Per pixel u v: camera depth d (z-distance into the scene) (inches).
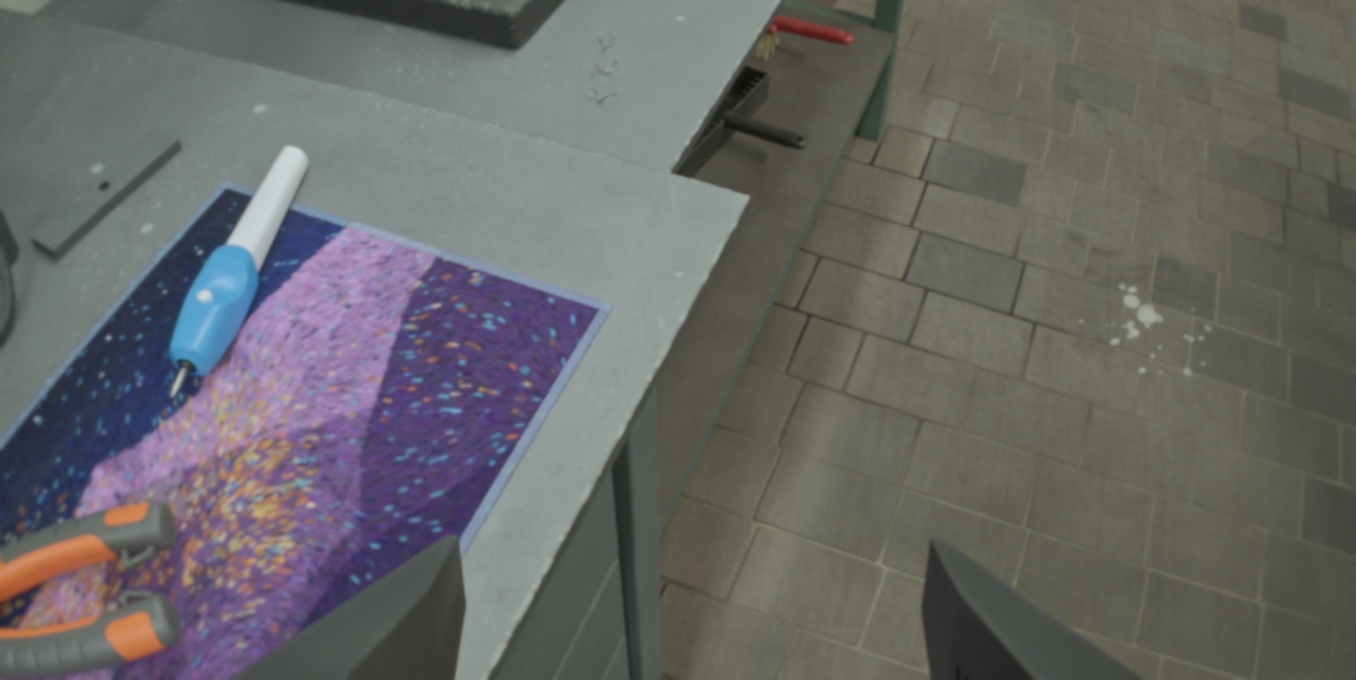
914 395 61.40
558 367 18.79
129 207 21.70
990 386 61.72
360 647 3.73
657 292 19.95
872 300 66.08
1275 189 73.20
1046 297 66.18
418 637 4.15
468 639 15.53
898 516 56.28
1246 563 53.47
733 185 58.87
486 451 17.67
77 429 17.88
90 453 17.55
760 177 59.29
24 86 24.90
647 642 34.25
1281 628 50.76
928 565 4.79
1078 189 72.75
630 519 27.57
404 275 20.23
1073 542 54.93
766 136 58.52
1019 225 70.38
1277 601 51.83
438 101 28.75
